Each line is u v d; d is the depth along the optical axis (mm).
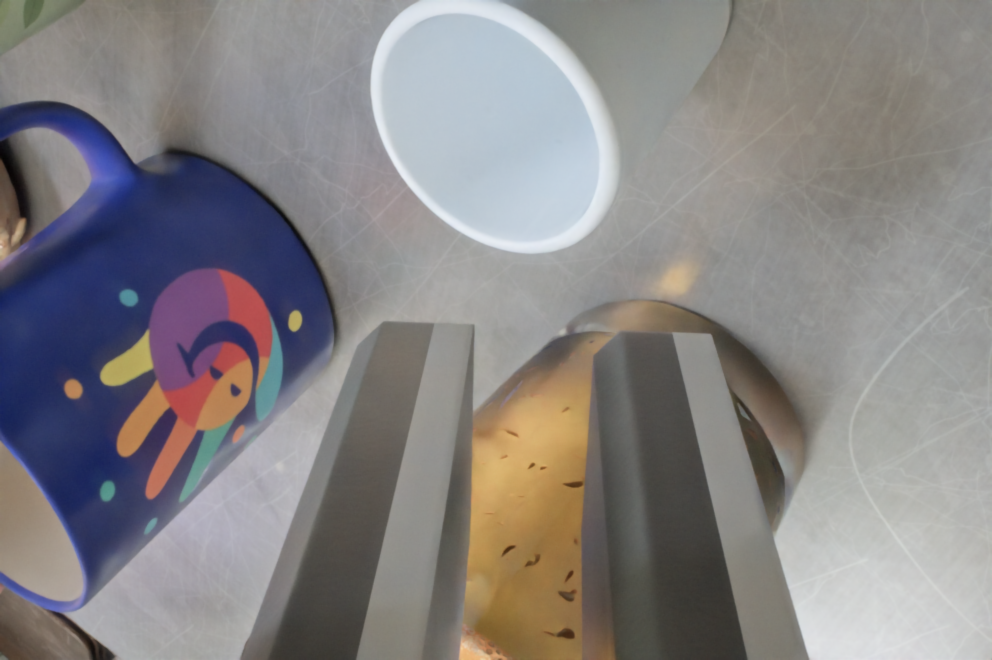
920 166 241
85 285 317
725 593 67
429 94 231
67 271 319
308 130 329
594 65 198
